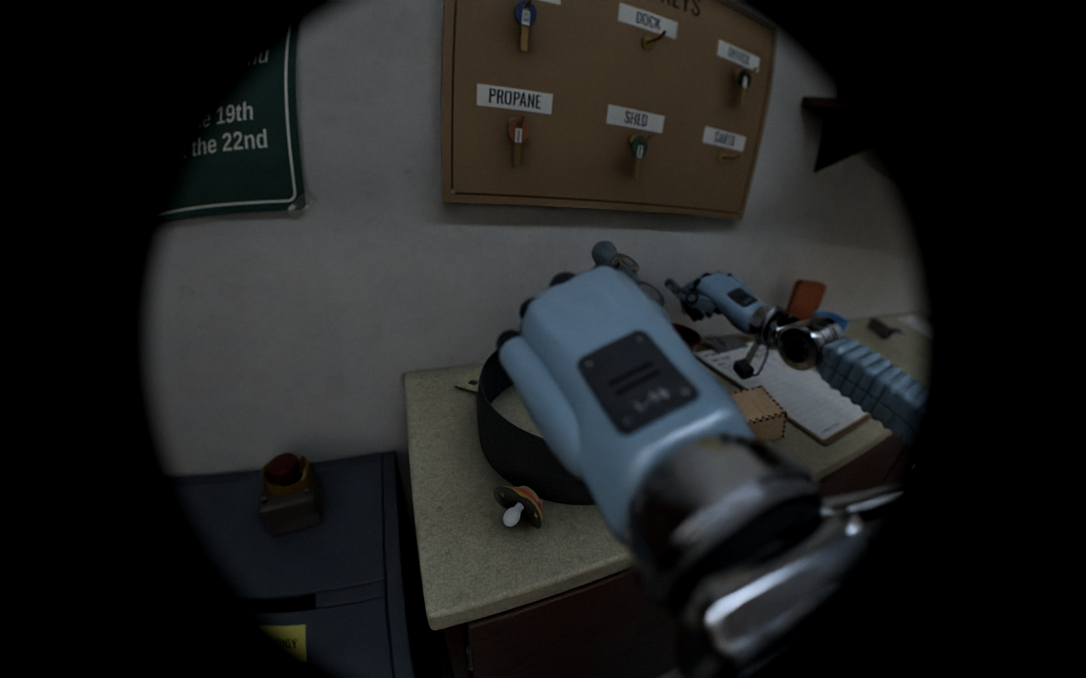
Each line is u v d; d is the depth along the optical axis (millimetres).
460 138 423
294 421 531
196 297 404
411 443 414
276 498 430
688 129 521
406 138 419
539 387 155
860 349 391
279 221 407
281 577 383
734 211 625
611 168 509
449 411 473
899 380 338
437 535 310
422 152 432
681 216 613
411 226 469
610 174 512
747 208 658
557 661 394
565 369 151
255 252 412
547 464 331
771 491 85
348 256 457
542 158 469
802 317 755
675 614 100
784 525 79
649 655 562
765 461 91
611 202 533
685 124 515
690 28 447
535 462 336
